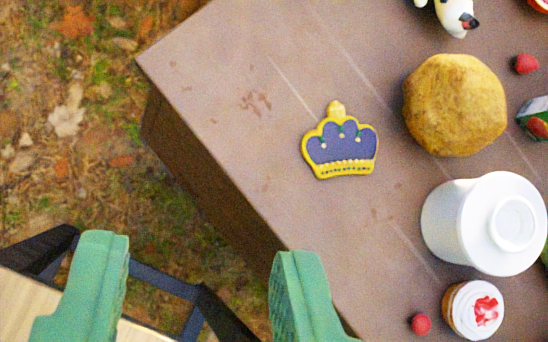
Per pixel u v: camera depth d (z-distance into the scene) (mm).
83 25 1421
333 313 129
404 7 692
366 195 667
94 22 1428
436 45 700
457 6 646
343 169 651
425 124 613
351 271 658
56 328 107
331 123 651
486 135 615
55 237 995
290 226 642
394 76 684
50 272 1242
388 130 678
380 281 666
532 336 715
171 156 1084
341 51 668
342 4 672
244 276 1491
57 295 561
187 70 622
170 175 1457
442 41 703
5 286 549
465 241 591
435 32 701
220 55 632
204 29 629
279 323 136
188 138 782
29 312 554
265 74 644
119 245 137
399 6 690
